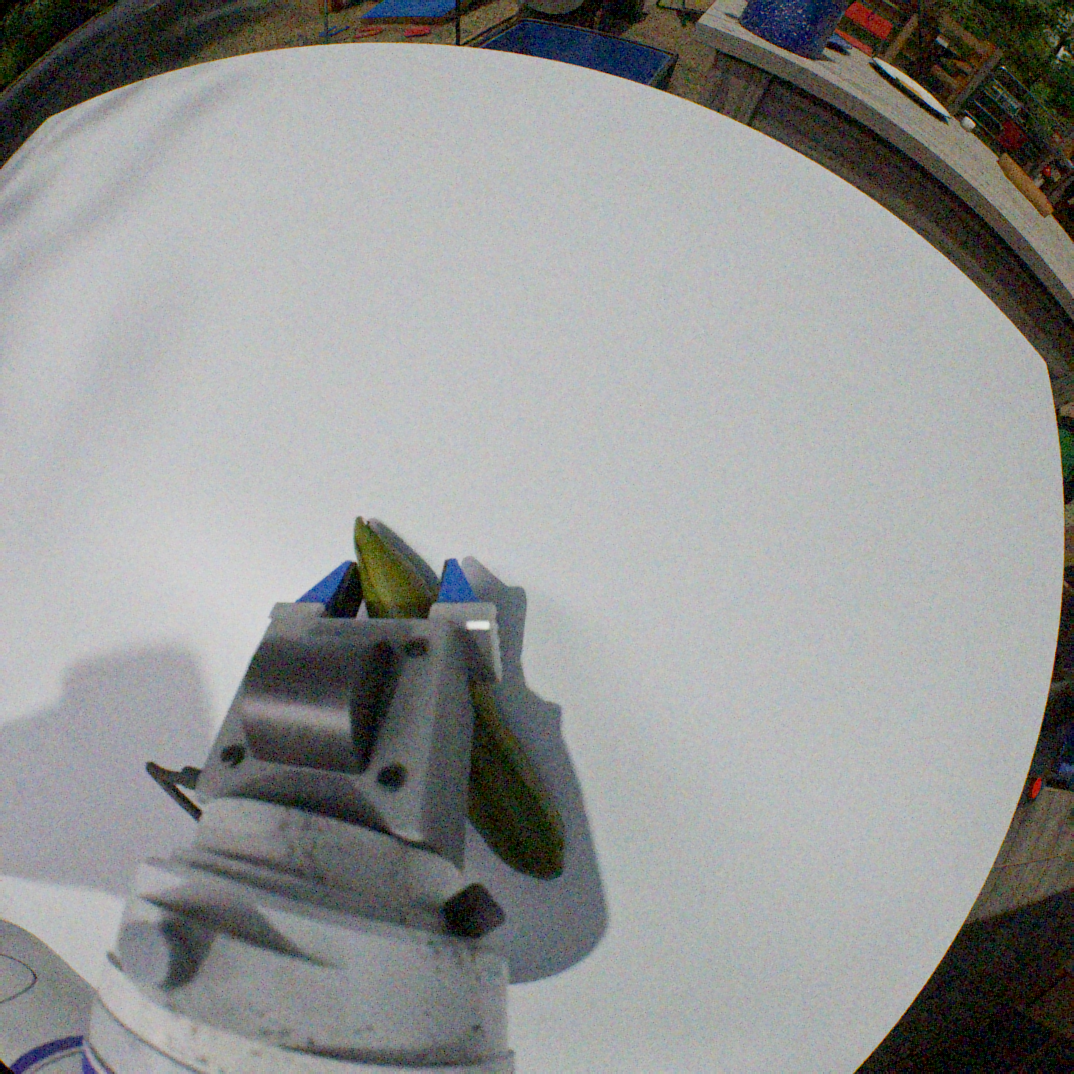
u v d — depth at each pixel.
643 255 0.250
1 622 0.169
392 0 1.478
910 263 0.289
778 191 0.280
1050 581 0.254
